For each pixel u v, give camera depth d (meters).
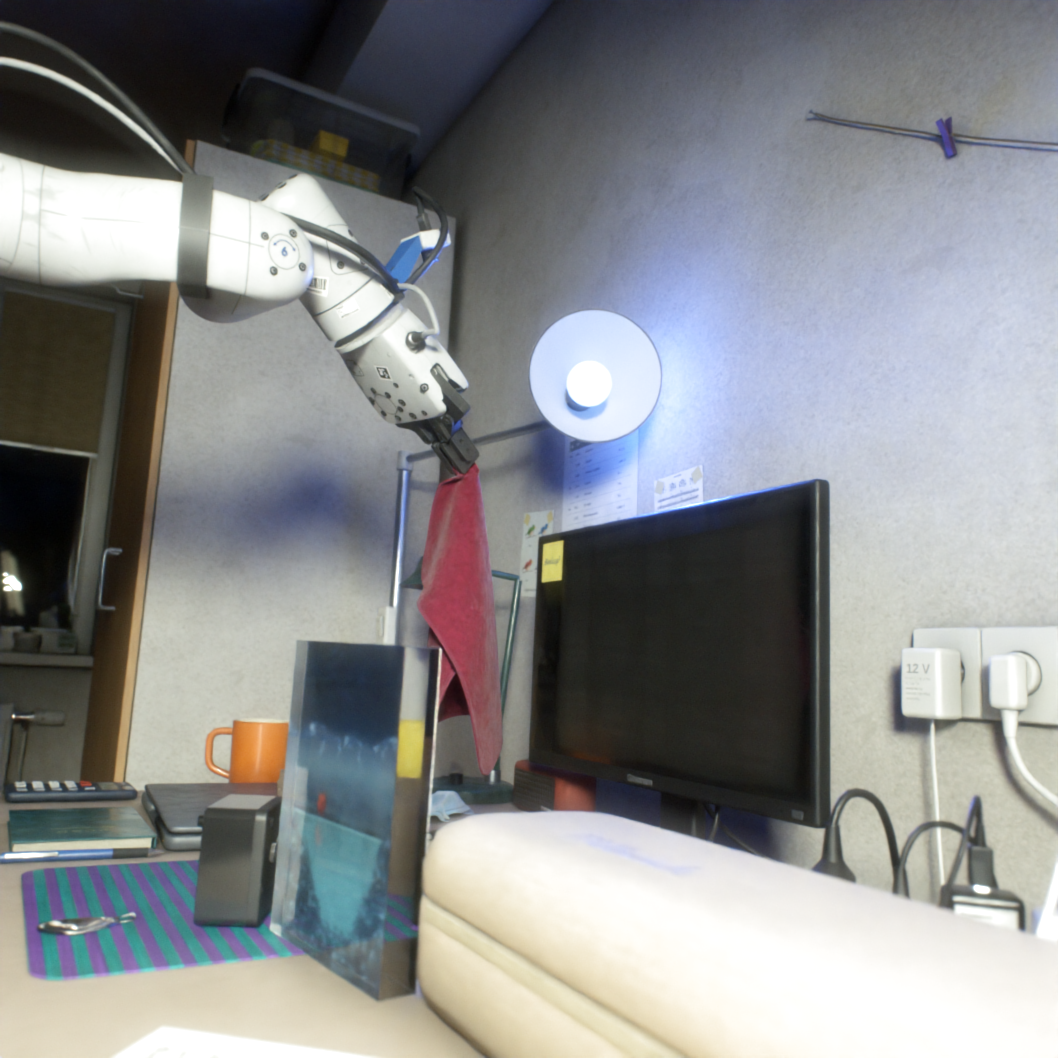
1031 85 0.837
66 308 3.350
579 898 0.396
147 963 0.562
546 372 1.246
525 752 1.519
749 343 1.141
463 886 0.477
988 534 0.823
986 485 0.831
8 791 1.118
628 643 0.994
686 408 1.239
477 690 0.864
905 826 0.864
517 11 1.794
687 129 1.314
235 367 1.758
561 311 1.586
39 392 3.285
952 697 0.802
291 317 1.822
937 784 0.839
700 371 1.222
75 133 2.798
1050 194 0.808
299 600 1.769
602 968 0.364
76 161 2.959
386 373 0.855
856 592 0.947
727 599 0.863
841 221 1.027
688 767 0.884
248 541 1.734
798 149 1.103
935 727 0.848
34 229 0.636
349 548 1.828
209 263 0.675
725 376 1.174
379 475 1.875
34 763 3.045
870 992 0.276
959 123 0.902
